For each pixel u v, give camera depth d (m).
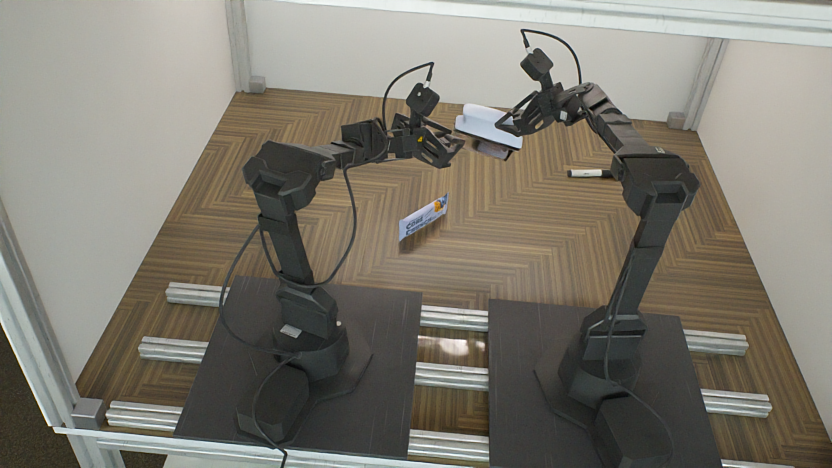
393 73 2.042
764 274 1.554
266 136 1.901
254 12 1.956
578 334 1.253
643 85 2.008
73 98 1.165
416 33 1.960
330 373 1.241
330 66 2.043
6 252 0.951
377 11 1.928
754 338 1.432
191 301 1.412
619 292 1.031
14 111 1.008
